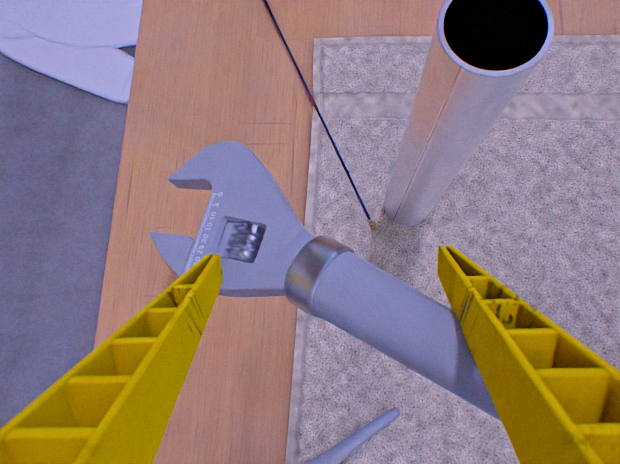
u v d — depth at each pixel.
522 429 0.082
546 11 0.159
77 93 1.484
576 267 0.380
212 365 0.398
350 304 0.130
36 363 1.319
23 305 1.358
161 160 0.442
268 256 0.152
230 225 0.165
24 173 1.445
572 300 0.375
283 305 0.402
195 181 0.180
